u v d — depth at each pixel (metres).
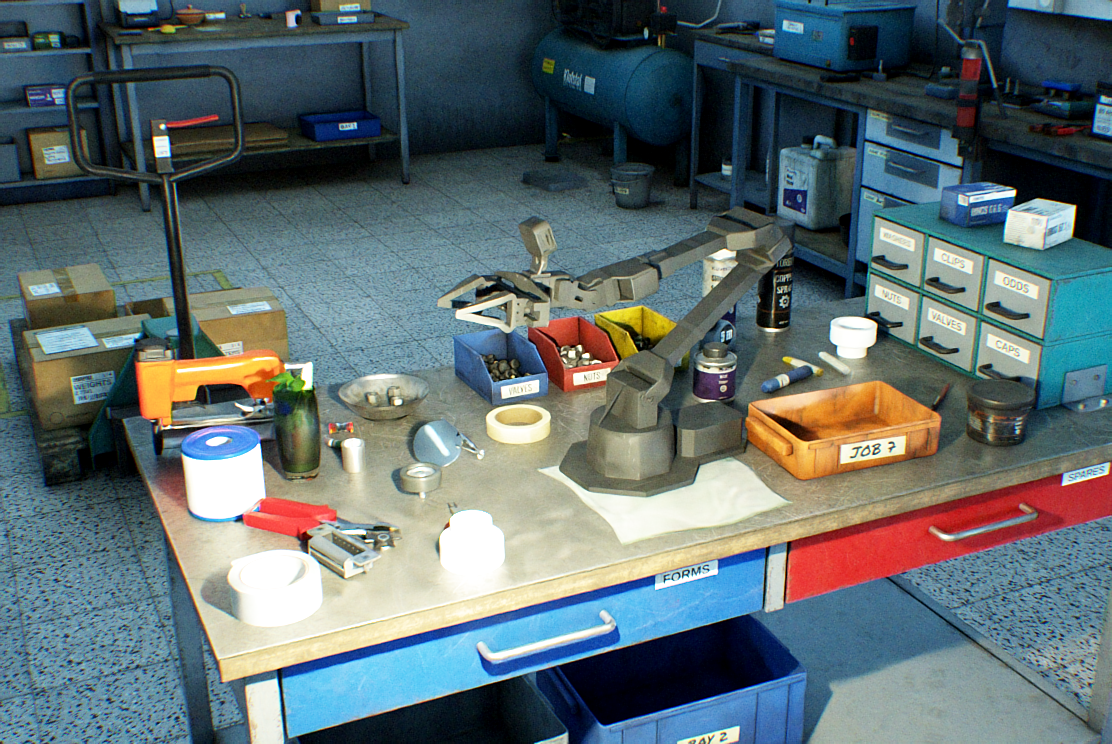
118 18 6.835
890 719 2.455
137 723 2.802
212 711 2.840
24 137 7.084
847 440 1.966
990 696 2.521
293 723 1.658
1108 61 4.738
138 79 3.284
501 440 2.100
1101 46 4.755
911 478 1.976
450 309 5.349
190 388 2.029
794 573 1.945
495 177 7.537
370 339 5.020
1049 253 2.249
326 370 4.719
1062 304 2.156
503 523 1.846
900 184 4.847
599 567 1.735
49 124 7.116
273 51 7.510
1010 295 2.227
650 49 6.894
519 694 2.314
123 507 3.730
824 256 5.403
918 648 2.674
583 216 6.720
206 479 1.828
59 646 3.076
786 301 2.562
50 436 3.835
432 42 7.891
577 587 1.733
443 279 5.728
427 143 8.094
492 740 2.391
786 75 5.330
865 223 5.074
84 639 3.103
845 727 2.432
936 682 2.564
